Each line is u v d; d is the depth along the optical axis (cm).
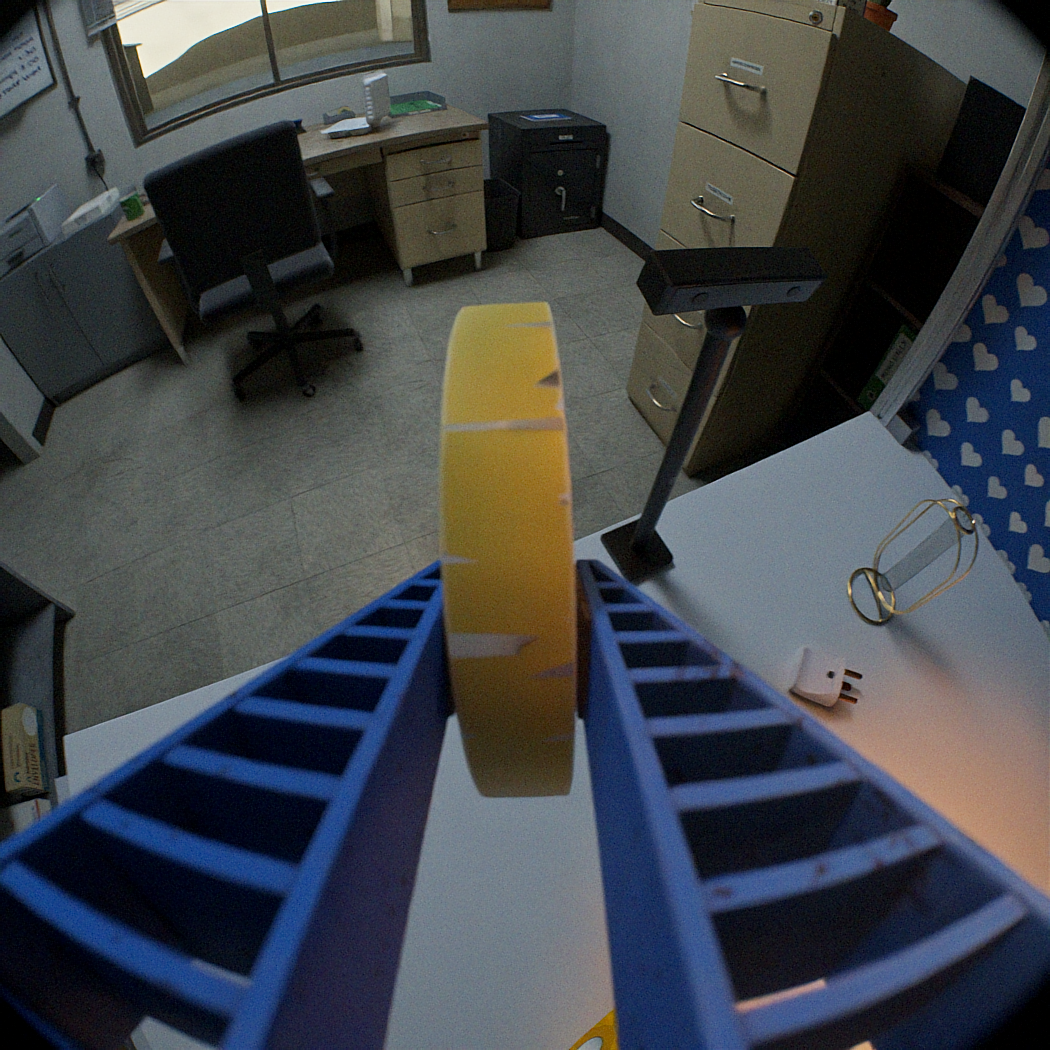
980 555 51.7
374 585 128.4
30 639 100.9
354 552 133.7
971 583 49.4
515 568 6.5
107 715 102.9
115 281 149.9
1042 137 20.3
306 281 137.6
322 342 185.6
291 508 141.6
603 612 6.9
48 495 145.6
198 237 102.0
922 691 42.4
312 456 152.6
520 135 182.6
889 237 82.2
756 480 58.3
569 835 37.5
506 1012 28.0
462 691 6.7
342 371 174.9
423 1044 25.7
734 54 60.6
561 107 209.6
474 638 6.6
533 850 36.8
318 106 165.0
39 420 160.0
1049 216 26.6
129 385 179.2
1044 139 20.2
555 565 6.5
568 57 183.8
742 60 60.0
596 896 34.3
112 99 109.1
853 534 53.9
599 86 181.5
